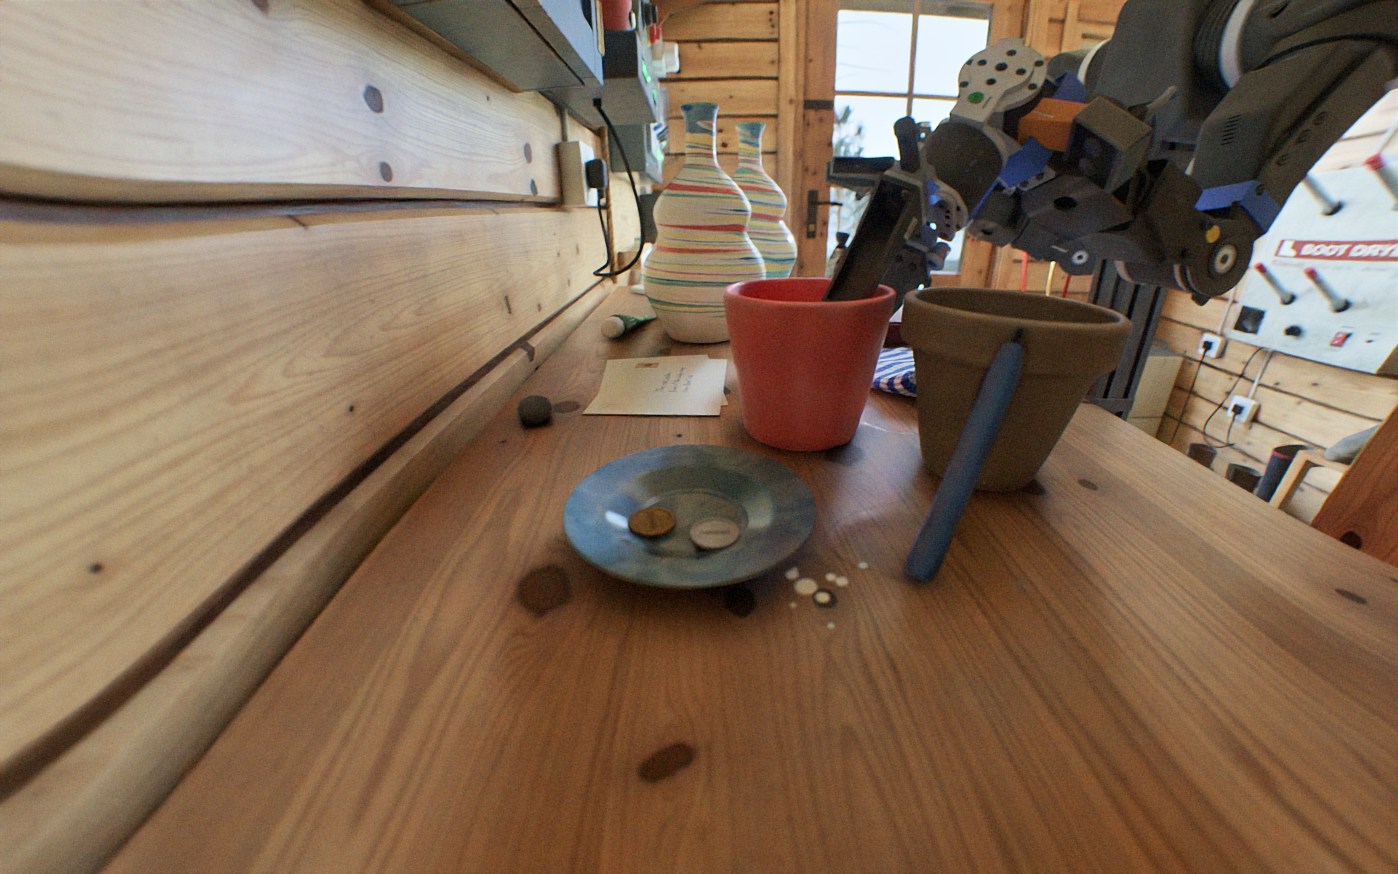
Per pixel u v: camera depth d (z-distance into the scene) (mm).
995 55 280
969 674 156
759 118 1836
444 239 335
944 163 289
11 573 100
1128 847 103
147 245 131
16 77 103
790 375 278
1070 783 119
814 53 1758
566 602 195
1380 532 278
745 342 285
